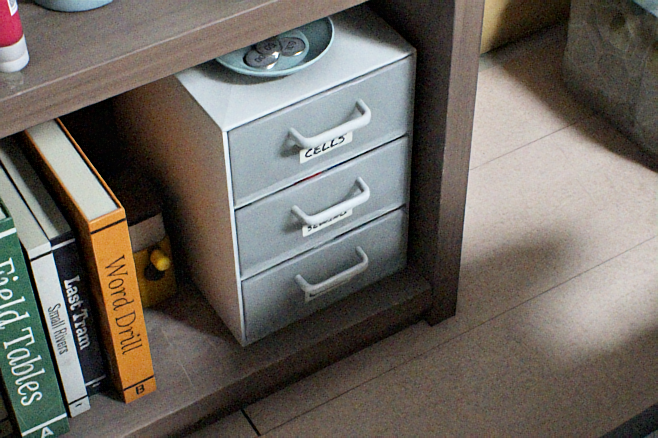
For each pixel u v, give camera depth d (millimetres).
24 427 1036
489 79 1489
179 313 1161
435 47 1001
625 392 1166
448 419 1147
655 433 836
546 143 1408
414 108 1074
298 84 982
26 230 947
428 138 1073
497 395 1165
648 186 1358
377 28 1031
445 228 1130
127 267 982
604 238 1304
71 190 959
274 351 1129
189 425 1129
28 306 949
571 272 1272
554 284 1260
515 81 1486
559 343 1207
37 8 849
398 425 1143
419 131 1082
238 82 984
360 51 1010
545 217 1327
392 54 1007
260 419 1150
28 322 960
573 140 1411
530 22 1522
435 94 1031
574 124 1430
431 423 1144
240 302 1088
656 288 1255
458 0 949
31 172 1006
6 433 1066
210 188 1027
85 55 812
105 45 819
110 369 1089
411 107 1053
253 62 992
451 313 1227
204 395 1095
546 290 1255
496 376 1181
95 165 1244
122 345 1037
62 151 990
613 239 1303
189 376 1110
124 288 995
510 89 1475
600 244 1298
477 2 962
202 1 852
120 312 1010
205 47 845
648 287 1256
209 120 962
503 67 1504
